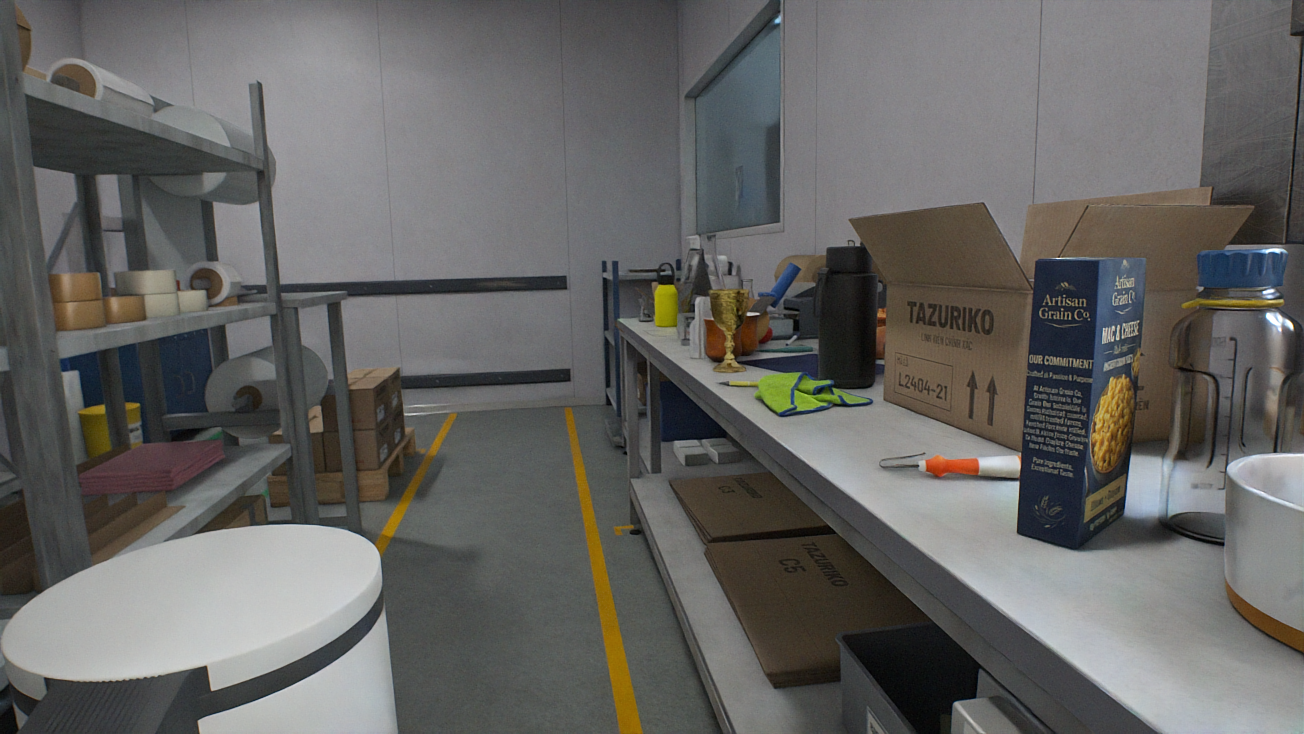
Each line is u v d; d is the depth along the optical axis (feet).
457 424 14.582
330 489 9.842
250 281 14.729
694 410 10.544
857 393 3.591
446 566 7.772
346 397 8.445
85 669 1.844
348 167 14.696
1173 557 1.591
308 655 2.104
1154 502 1.944
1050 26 4.297
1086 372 1.587
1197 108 3.340
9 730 3.899
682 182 15.615
